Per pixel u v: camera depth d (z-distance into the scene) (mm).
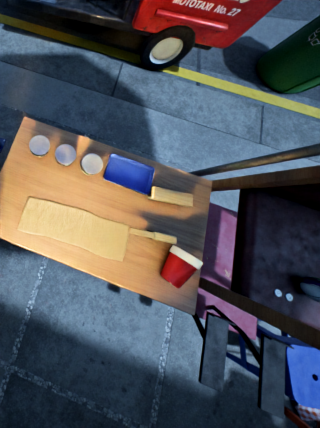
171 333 1127
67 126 1476
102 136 1455
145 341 1115
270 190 600
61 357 1091
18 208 598
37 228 581
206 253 1004
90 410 1031
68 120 1488
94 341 1113
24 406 1033
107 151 651
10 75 1592
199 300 947
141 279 549
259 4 1022
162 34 1303
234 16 1103
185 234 582
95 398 1045
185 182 625
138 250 569
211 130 1478
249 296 551
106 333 1124
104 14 1331
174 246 536
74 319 1141
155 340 1117
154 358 1095
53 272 1206
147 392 1054
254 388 1063
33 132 666
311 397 820
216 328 703
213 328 703
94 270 554
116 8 1346
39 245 570
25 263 1218
